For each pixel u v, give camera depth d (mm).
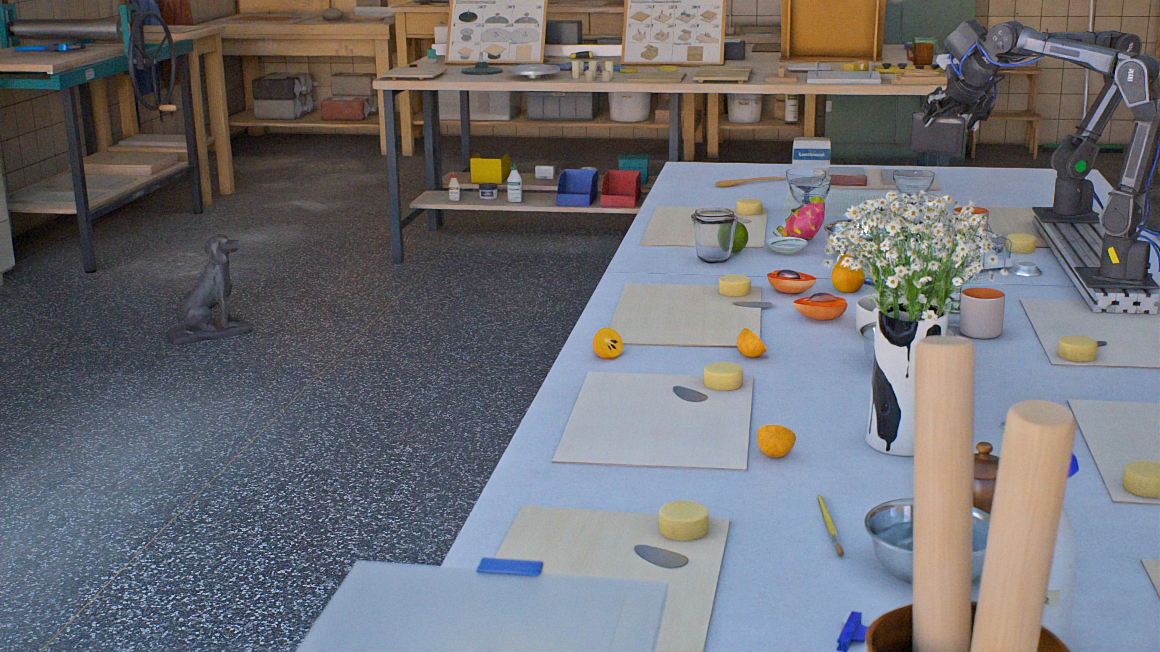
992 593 1106
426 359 4986
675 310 2844
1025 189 3874
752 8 8659
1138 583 1749
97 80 7218
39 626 3245
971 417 1213
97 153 7088
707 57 6216
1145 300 2770
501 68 6161
